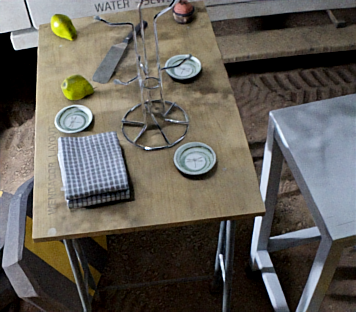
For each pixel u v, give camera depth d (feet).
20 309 6.860
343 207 3.728
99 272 6.437
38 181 4.480
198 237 6.895
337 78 7.890
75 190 4.072
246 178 4.076
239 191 4.025
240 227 6.842
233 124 4.394
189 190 4.125
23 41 6.975
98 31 5.421
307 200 3.974
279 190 7.019
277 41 6.717
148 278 6.728
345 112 4.194
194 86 4.722
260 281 6.374
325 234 3.725
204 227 6.957
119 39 5.284
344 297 6.013
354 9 8.702
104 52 5.216
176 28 5.215
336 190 3.817
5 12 6.596
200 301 6.408
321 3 6.325
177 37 5.135
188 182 4.168
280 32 6.803
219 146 4.298
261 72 8.268
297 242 5.844
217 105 4.545
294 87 7.959
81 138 4.379
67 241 4.767
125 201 4.192
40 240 4.197
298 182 4.089
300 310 4.641
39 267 5.672
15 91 9.152
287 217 6.770
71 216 4.219
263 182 5.024
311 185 3.888
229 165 4.176
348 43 6.468
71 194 4.081
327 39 6.568
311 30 6.717
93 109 4.810
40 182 4.470
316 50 6.575
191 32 5.139
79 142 4.364
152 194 4.176
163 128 4.522
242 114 7.869
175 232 7.008
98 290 6.326
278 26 8.797
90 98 4.895
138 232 7.124
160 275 6.714
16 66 9.525
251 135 7.620
